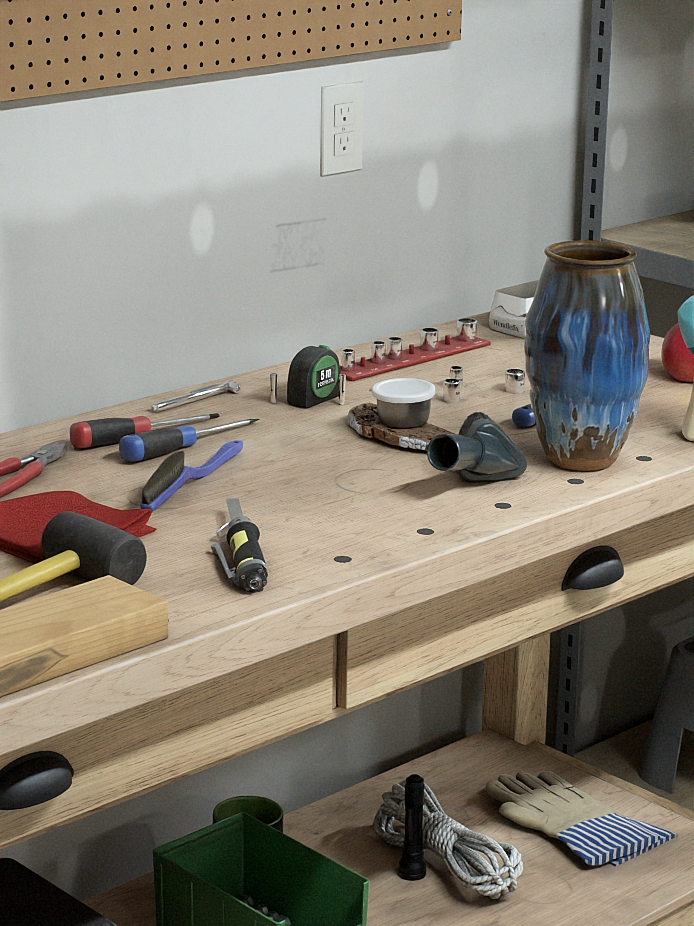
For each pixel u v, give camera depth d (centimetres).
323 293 302.4
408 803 291.4
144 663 206.8
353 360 290.2
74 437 260.2
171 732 219.4
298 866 278.9
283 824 308.3
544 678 335.2
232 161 285.3
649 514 255.3
